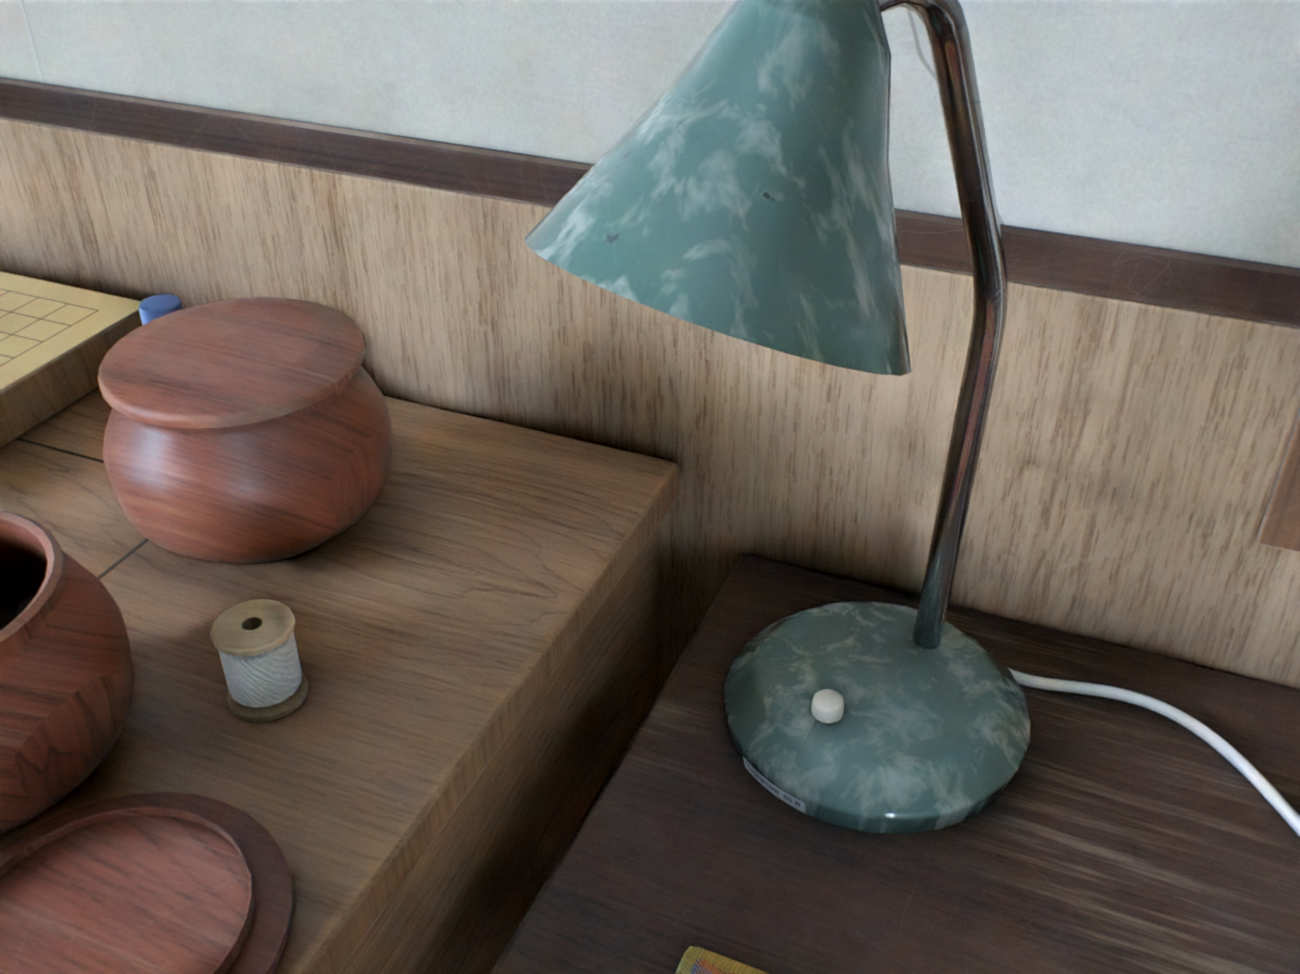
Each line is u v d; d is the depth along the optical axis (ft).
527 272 2.162
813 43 1.116
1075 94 1.674
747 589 2.187
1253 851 1.714
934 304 1.899
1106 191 1.723
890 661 1.890
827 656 1.905
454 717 1.653
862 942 1.596
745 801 1.789
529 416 2.329
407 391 2.417
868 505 2.136
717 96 1.130
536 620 1.815
